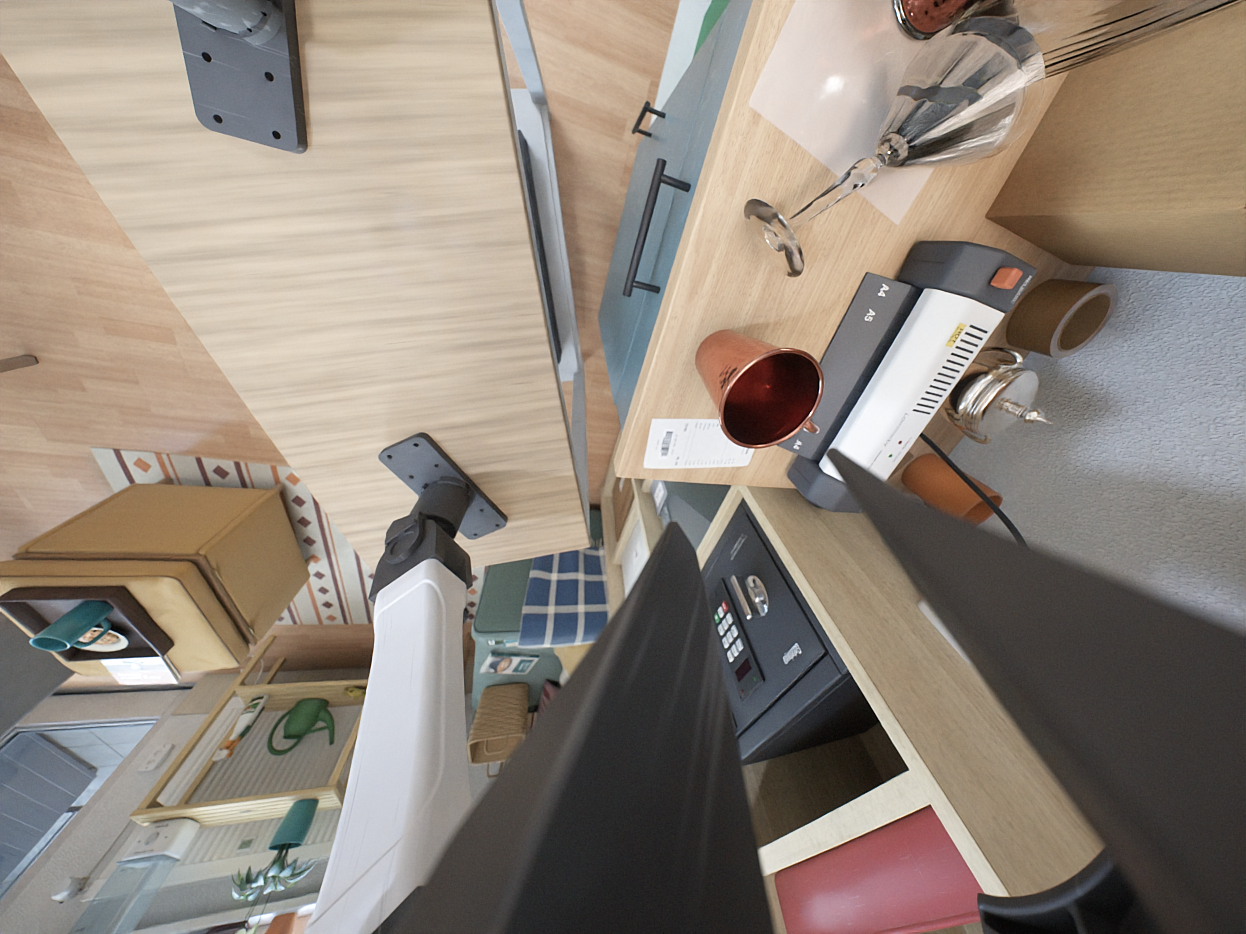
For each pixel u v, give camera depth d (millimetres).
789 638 380
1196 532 291
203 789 1283
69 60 189
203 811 1111
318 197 249
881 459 345
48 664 1054
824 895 291
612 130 913
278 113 215
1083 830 193
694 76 409
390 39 217
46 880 1061
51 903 1030
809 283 310
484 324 321
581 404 876
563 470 425
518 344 337
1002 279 253
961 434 480
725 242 277
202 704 1549
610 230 1036
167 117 211
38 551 802
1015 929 93
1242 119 182
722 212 265
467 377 343
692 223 273
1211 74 194
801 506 459
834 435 377
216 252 251
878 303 318
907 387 309
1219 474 285
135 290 851
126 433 1015
